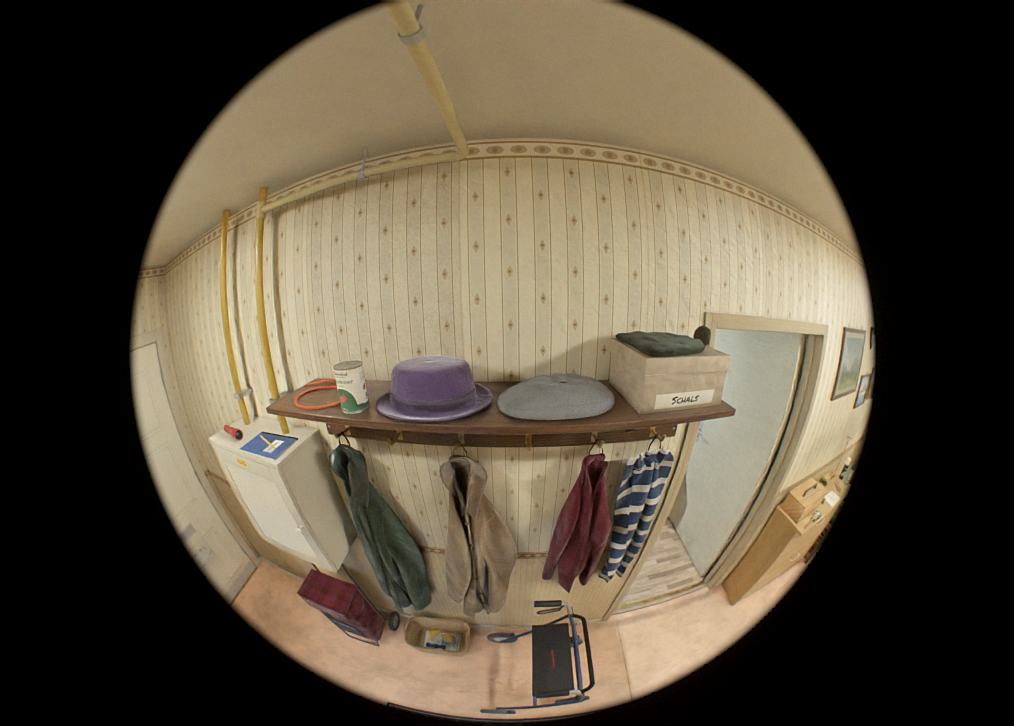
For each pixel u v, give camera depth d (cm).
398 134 55.9
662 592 132.9
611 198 67.6
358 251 74.0
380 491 95.1
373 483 94.3
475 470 81.3
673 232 68.6
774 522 91.7
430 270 74.9
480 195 69.3
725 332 158.7
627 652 89.8
